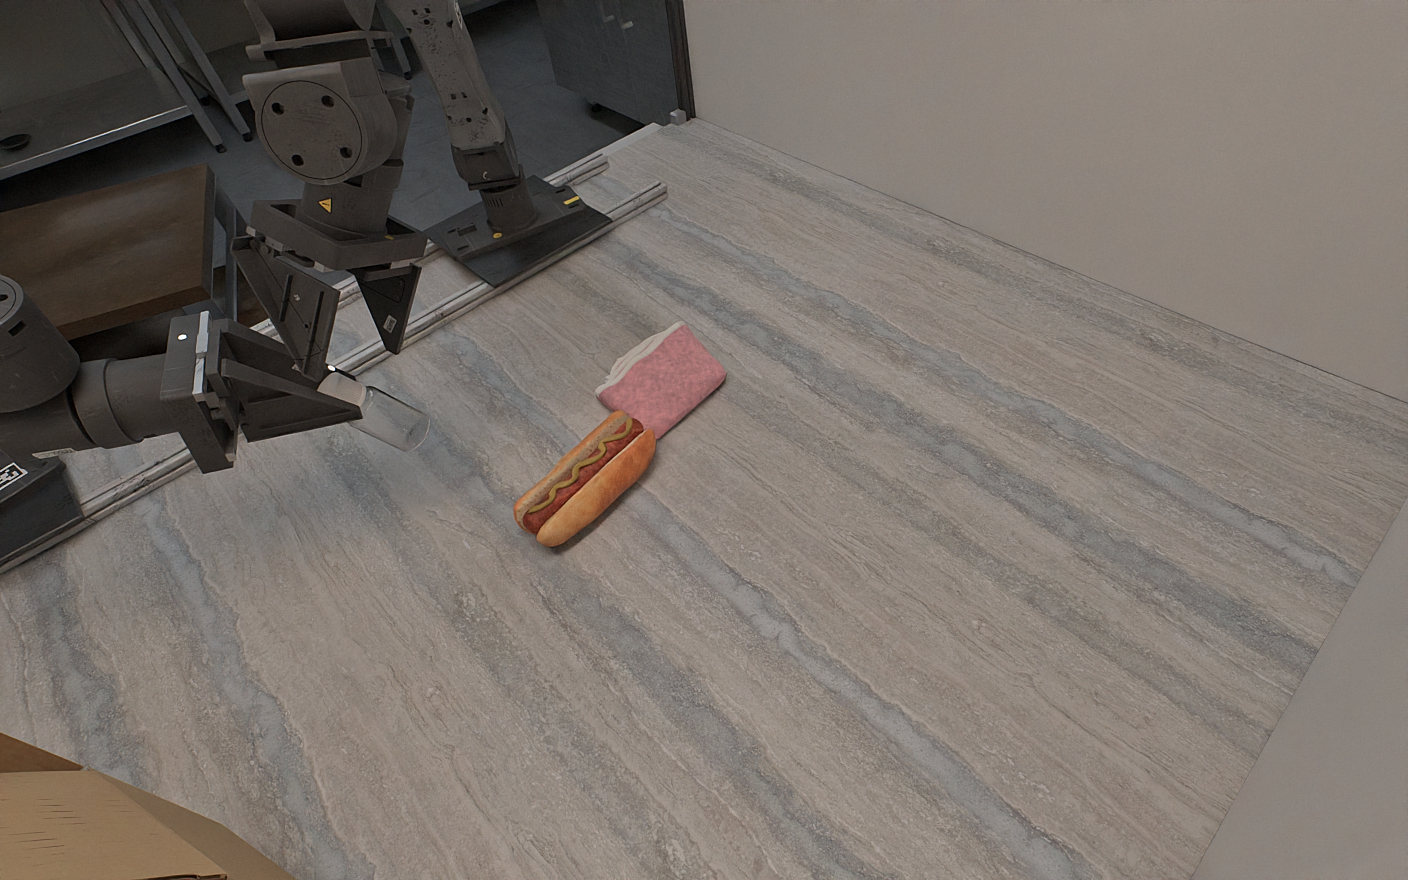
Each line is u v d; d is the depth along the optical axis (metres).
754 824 0.503
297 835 0.524
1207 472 0.663
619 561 0.655
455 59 0.759
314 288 0.514
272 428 0.548
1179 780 0.499
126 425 0.498
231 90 2.930
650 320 0.876
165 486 0.763
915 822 0.495
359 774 0.548
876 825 0.496
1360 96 0.597
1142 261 0.800
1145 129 0.724
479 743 0.556
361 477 0.748
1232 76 0.649
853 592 0.614
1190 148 0.704
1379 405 0.696
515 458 0.748
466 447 0.764
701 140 1.164
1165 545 0.618
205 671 0.617
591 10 2.398
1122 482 0.664
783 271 0.917
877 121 0.954
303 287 0.516
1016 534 0.637
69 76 3.047
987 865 0.475
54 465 0.746
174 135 3.118
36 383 0.453
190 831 0.435
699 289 0.908
